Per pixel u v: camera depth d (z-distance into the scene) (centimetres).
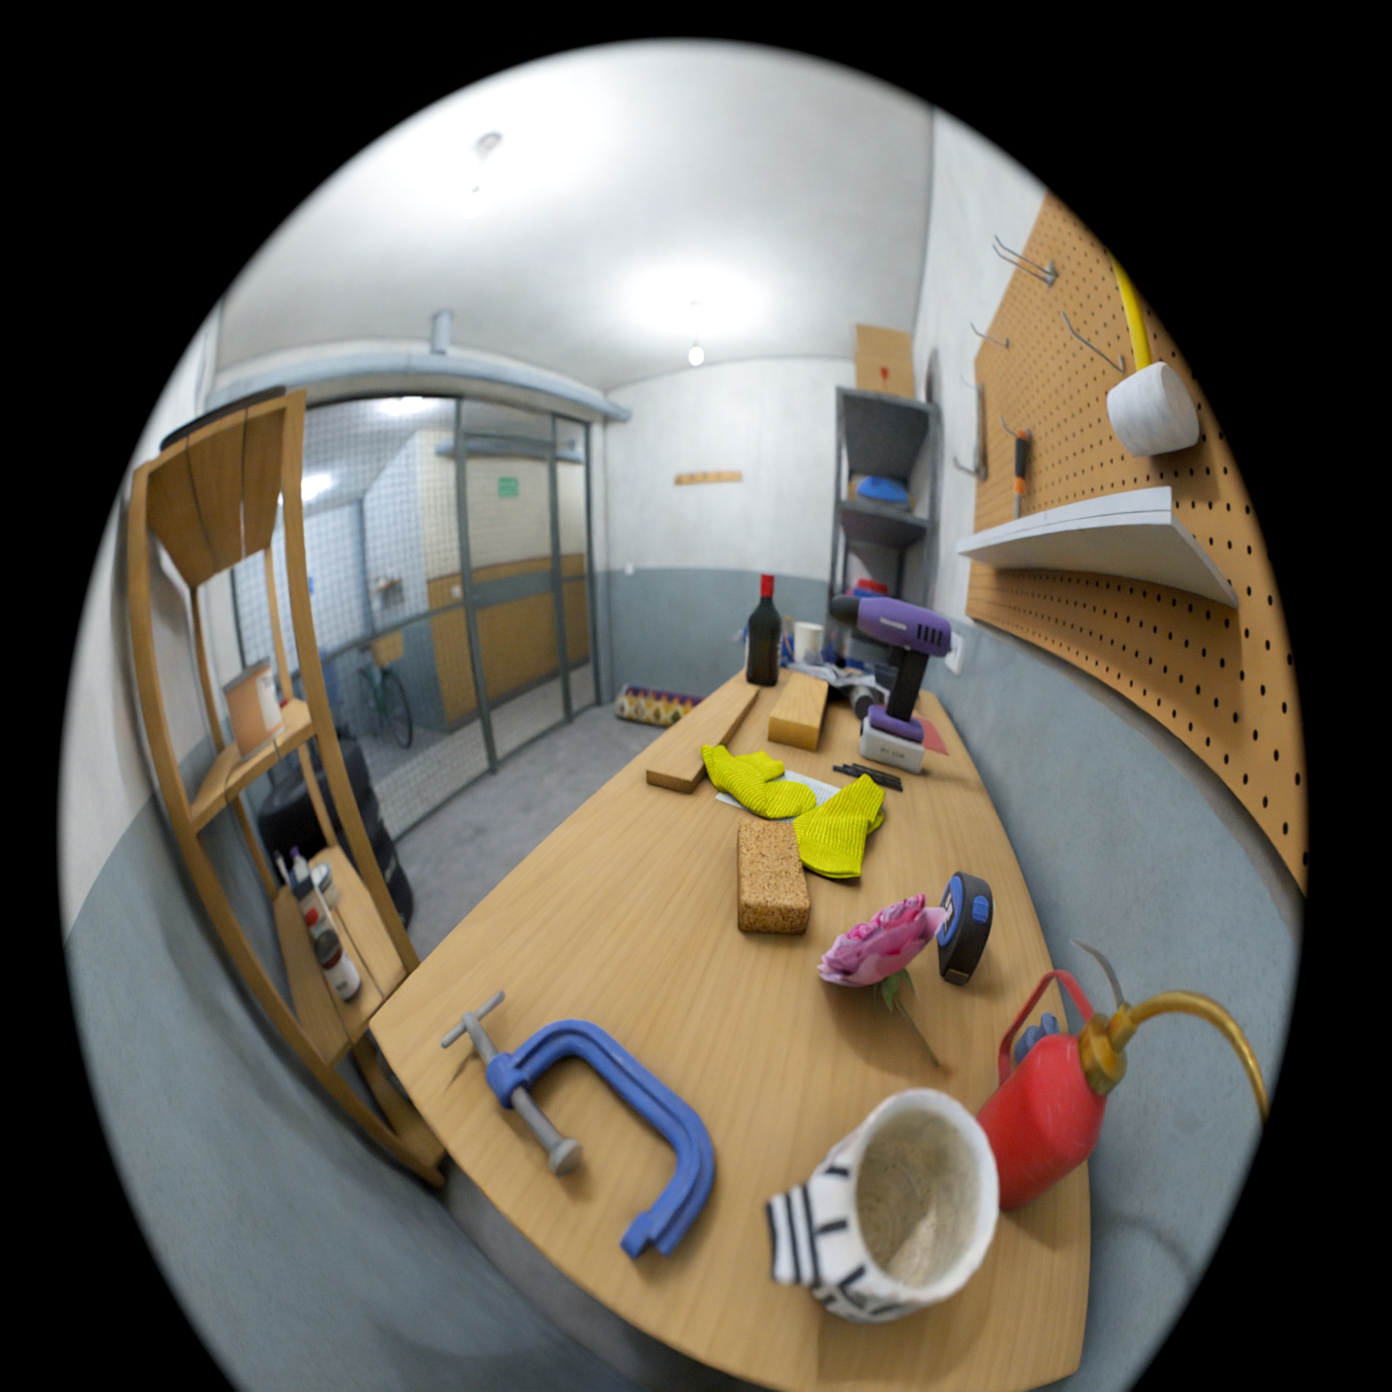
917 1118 13.4
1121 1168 7.1
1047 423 18.3
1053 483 21.8
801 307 107.4
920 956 28.6
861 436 128.5
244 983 28.5
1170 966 8.4
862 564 216.7
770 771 51.7
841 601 51.1
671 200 43.9
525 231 46.0
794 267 77.1
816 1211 10.3
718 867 38.1
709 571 272.1
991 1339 6.1
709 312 125.2
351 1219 22.7
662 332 147.1
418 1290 23.8
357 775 110.6
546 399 183.7
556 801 227.2
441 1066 21.1
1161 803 11.5
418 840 196.3
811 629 86.9
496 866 180.4
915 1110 13.2
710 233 62.8
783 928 31.0
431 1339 16.9
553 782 245.5
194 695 29.9
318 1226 15.0
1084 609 21.0
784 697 68.0
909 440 112.3
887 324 96.3
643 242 68.1
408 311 58.6
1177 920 8.4
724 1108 20.9
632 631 327.5
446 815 216.8
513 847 192.4
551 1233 14.7
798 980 27.9
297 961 57.3
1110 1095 11.7
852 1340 9.7
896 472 161.7
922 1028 23.5
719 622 287.8
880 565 210.5
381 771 275.7
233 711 26.1
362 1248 20.1
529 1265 62.4
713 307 120.0
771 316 121.9
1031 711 39.4
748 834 37.1
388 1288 18.5
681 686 329.4
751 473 221.8
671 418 222.6
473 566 298.4
